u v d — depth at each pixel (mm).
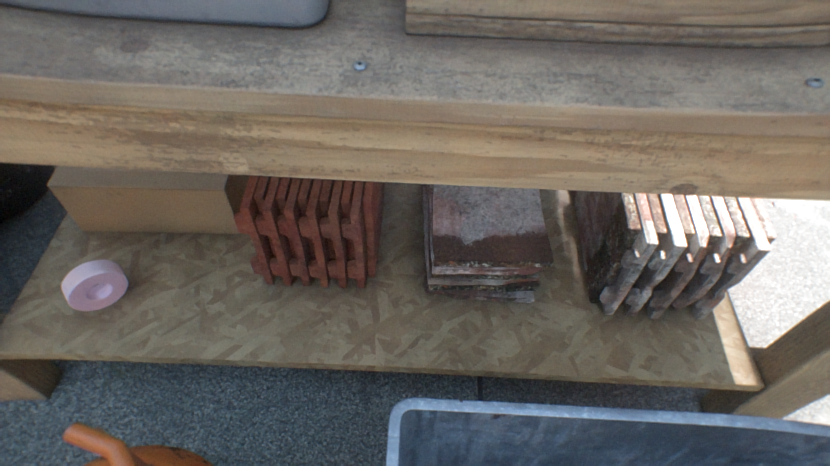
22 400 824
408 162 369
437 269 692
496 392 847
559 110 310
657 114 310
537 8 326
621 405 841
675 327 744
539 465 520
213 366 861
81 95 315
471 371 700
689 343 730
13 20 336
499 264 686
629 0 320
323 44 335
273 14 333
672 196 669
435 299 758
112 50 324
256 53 327
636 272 668
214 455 782
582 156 359
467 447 488
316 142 358
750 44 341
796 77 326
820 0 321
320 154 366
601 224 738
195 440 793
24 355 702
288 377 854
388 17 355
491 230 715
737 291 974
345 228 659
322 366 704
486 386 852
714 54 339
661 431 439
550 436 458
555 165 366
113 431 798
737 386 702
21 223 1018
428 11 330
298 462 779
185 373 853
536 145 353
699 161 359
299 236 673
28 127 358
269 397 834
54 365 828
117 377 847
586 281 784
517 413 423
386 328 729
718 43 341
